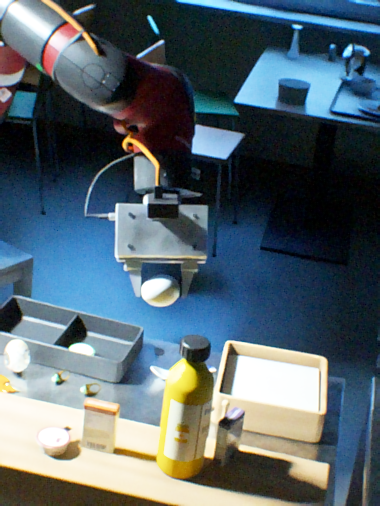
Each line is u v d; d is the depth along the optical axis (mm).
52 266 4044
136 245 1314
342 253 4486
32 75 4988
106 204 4732
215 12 5166
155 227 1317
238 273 4198
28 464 1295
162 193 1253
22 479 1294
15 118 4347
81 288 3895
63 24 1259
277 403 1589
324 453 1542
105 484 1276
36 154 4418
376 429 1622
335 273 4318
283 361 1713
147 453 1348
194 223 1319
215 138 4392
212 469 1333
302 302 4017
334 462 1524
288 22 4942
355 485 1706
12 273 1956
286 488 1314
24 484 1297
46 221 4459
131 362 1703
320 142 4542
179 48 5283
